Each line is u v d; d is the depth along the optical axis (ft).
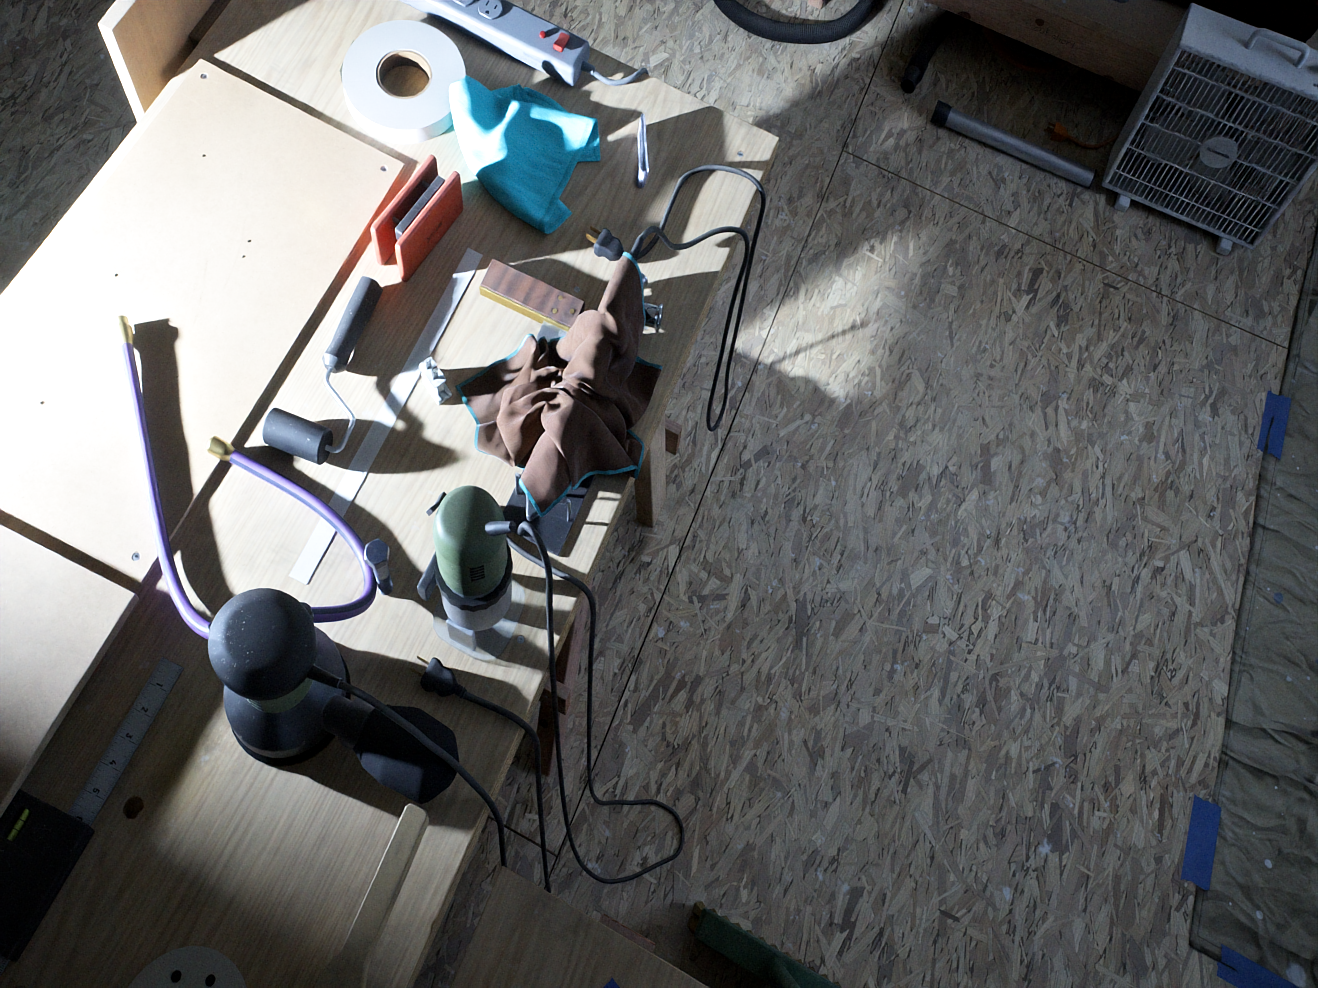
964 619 7.446
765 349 8.164
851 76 9.274
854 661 7.267
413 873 3.792
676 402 7.929
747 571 7.458
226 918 3.699
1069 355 8.346
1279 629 7.594
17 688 3.816
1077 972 6.631
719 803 6.838
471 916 6.478
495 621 3.981
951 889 6.752
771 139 5.184
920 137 9.073
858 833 6.835
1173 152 8.605
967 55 9.459
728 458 7.784
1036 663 7.364
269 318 4.576
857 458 7.865
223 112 4.964
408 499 4.328
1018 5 8.759
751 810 6.837
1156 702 7.326
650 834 6.733
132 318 4.525
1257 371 8.410
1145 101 8.323
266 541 4.216
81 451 4.284
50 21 8.792
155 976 3.617
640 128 5.086
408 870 3.648
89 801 3.776
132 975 3.619
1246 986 6.686
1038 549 7.694
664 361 4.667
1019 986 6.573
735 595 7.383
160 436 4.333
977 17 8.970
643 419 4.550
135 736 3.867
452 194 4.728
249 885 3.743
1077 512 7.831
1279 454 8.124
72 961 3.624
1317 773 7.222
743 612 7.340
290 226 4.760
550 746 6.589
